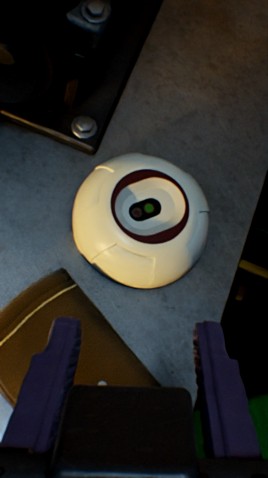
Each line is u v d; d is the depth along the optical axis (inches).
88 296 17.85
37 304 16.74
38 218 18.27
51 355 9.64
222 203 19.67
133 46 20.37
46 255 17.97
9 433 7.83
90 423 5.92
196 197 18.10
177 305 18.31
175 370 17.69
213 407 8.50
